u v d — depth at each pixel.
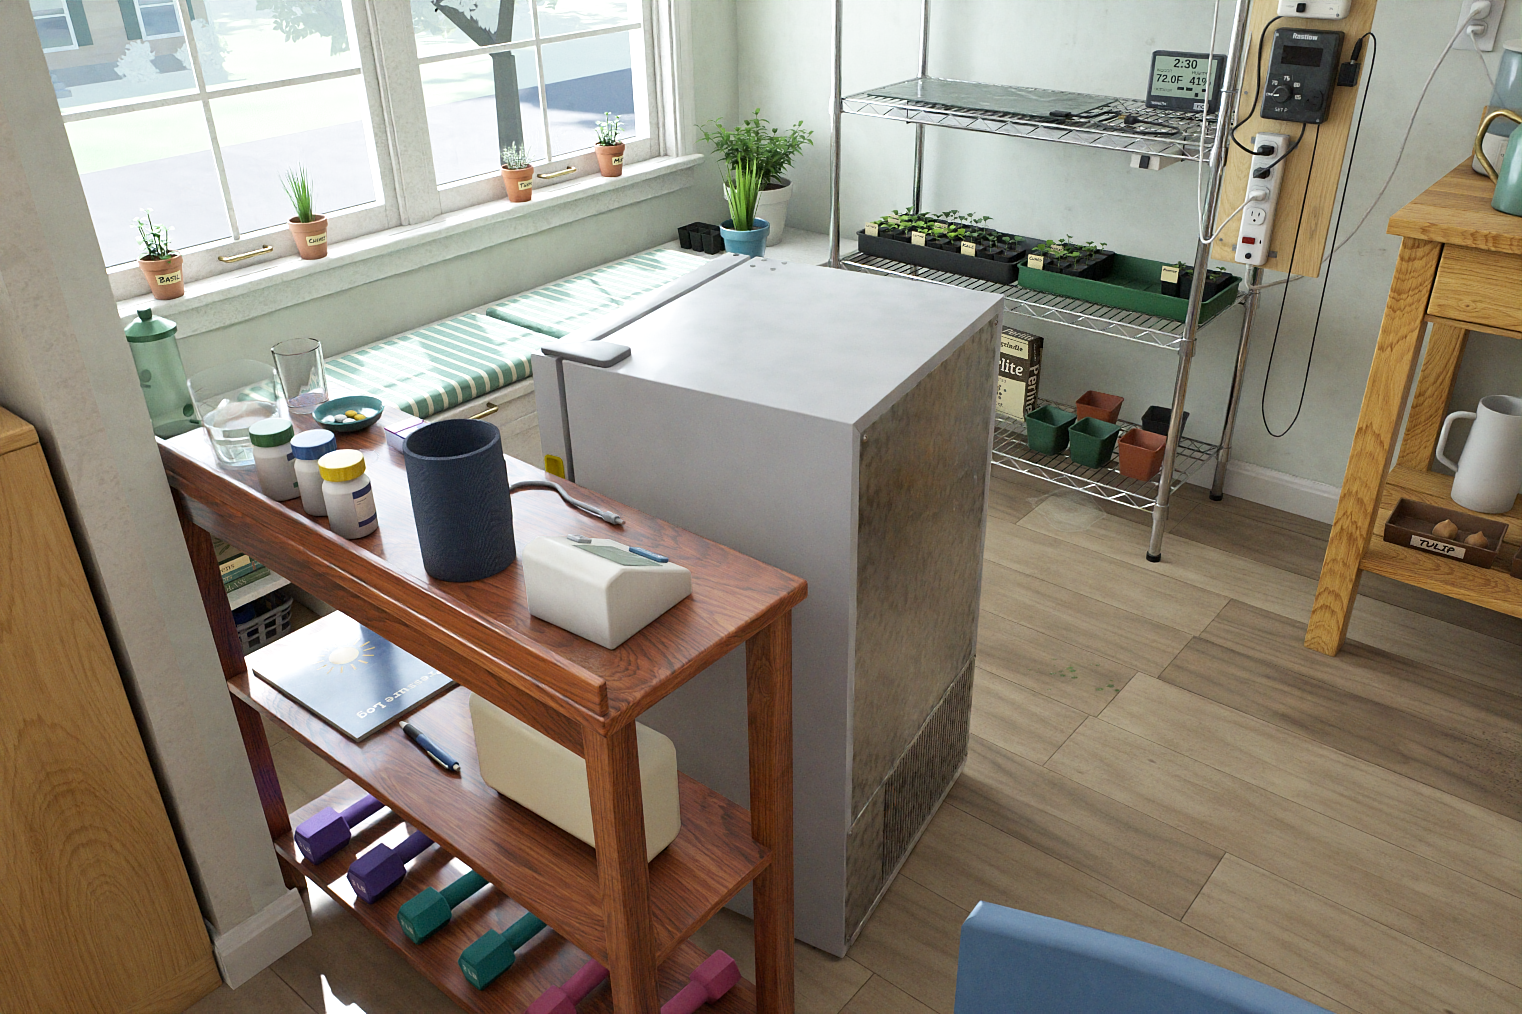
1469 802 1.991
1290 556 2.677
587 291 2.863
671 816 1.321
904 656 1.649
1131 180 2.802
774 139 3.116
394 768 1.487
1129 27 2.671
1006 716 2.208
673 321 1.603
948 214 2.924
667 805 1.308
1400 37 2.346
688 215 3.435
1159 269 2.709
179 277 2.333
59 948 1.499
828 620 1.451
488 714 1.356
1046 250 2.797
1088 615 2.489
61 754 1.426
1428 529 2.329
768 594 1.190
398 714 1.572
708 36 3.285
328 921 1.814
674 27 3.167
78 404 1.316
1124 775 2.063
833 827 1.606
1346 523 2.227
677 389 1.414
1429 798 2.001
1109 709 2.220
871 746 1.614
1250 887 1.839
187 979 1.665
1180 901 1.817
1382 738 2.135
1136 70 2.697
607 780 1.081
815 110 3.298
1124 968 0.626
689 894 1.300
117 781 1.492
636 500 1.527
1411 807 1.983
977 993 0.673
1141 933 1.766
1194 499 2.915
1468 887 1.831
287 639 1.736
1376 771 2.060
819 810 1.605
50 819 1.439
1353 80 2.034
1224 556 2.683
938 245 2.831
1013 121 2.496
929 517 1.607
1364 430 2.141
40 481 1.314
